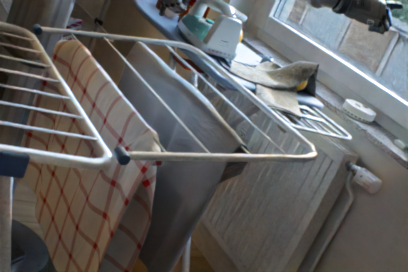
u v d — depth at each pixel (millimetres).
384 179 1882
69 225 1076
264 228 2146
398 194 1827
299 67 1778
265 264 2103
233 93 2416
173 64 2094
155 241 1131
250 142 2286
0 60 1532
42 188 1213
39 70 1492
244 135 2274
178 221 1045
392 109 2035
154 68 1210
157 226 1131
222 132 1012
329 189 1936
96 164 811
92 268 1007
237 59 1895
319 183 1961
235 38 1765
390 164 1872
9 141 1540
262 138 2227
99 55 3770
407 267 1752
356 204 1958
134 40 1340
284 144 2133
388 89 2087
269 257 2093
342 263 1963
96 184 1001
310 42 2420
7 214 808
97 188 994
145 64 1241
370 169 1935
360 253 1909
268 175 2175
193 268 2439
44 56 1124
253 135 2279
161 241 1114
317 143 1996
